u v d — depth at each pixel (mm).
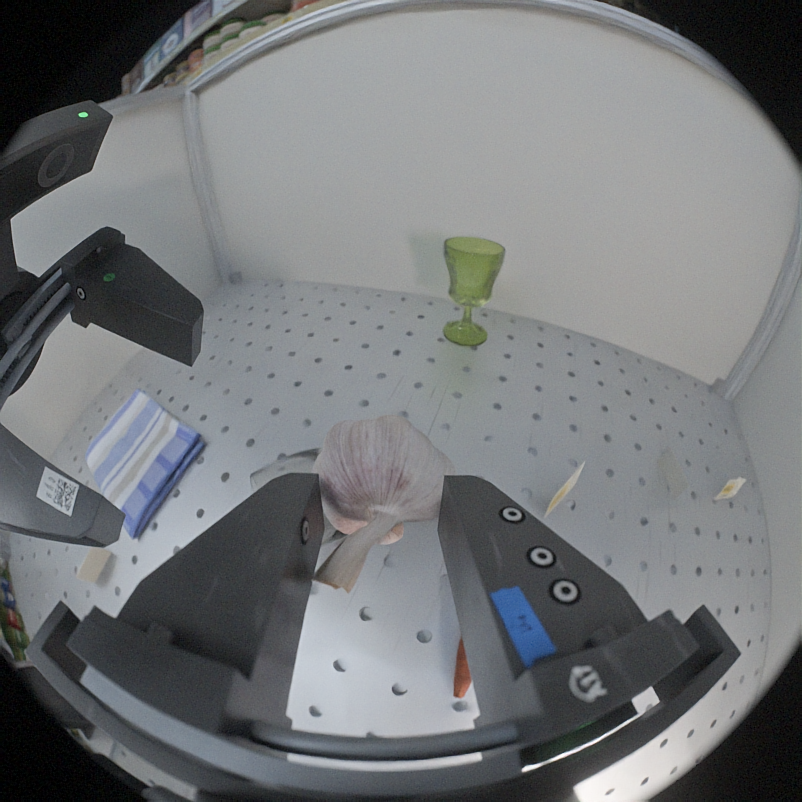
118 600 165
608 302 389
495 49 164
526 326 464
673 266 282
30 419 232
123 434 311
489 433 318
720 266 223
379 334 453
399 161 361
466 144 306
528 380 374
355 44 198
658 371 385
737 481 189
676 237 249
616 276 352
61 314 62
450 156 330
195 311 92
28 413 226
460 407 346
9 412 176
